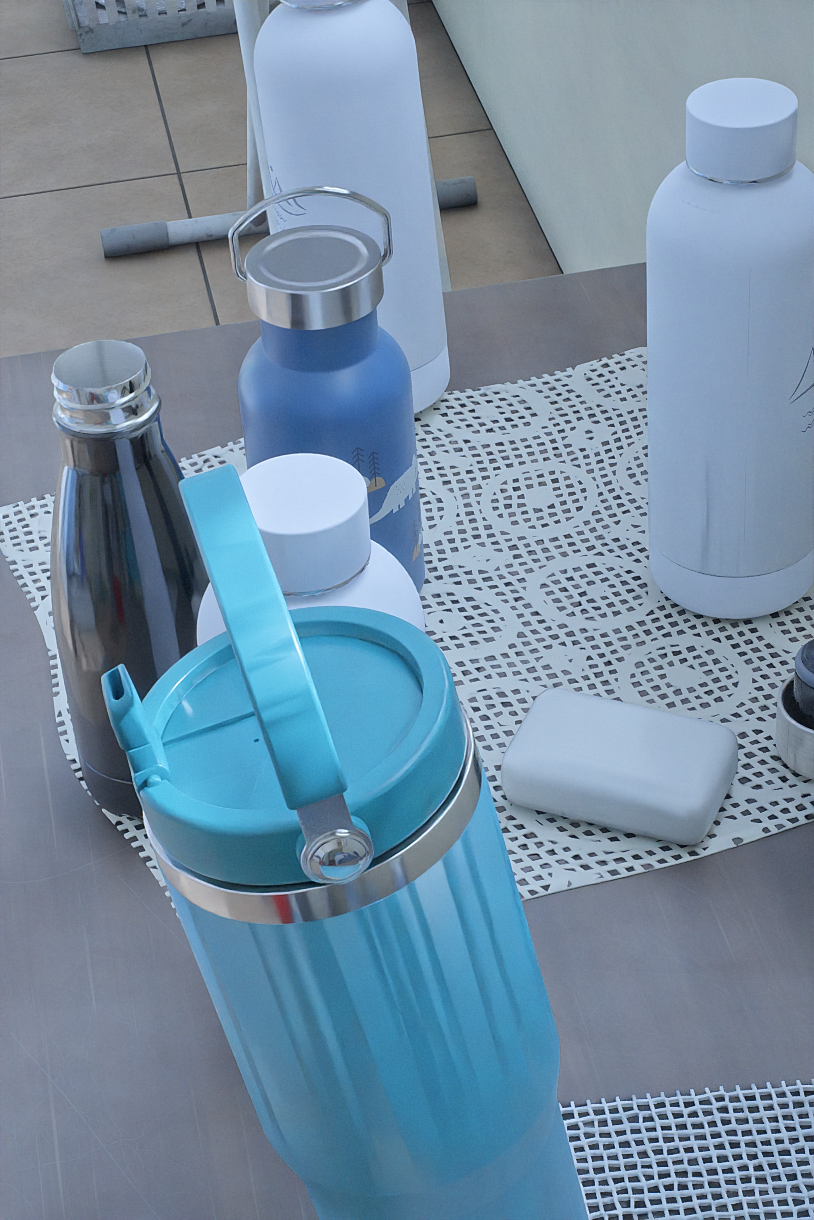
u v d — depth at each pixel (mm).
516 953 693
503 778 981
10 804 1012
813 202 975
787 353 994
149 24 2636
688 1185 841
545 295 1296
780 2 1485
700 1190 838
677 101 1755
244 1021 681
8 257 2317
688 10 1688
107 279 2275
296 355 1017
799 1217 830
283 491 781
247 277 1011
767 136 954
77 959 942
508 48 2325
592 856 969
